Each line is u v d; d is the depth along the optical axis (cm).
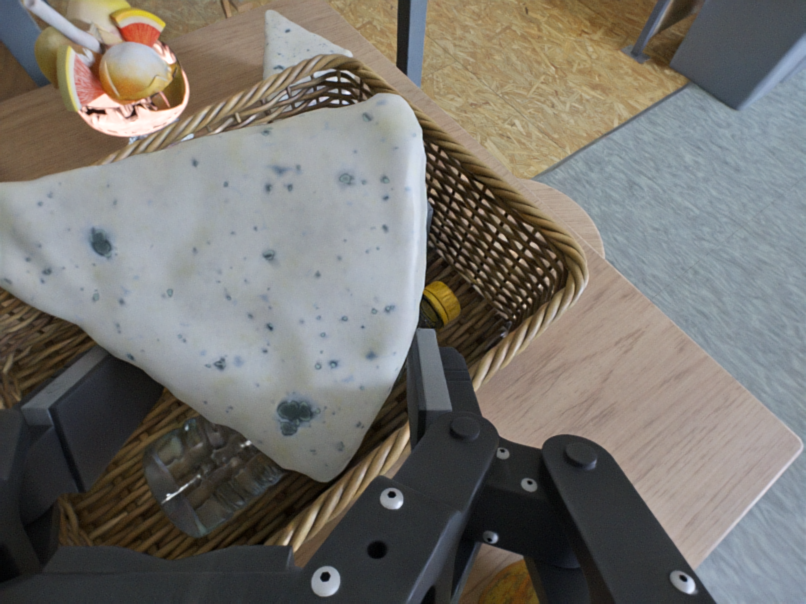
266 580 5.4
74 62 33.2
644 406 32.4
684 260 126.0
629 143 146.7
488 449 7.4
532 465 7.7
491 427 7.9
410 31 81.7
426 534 5.3
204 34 51.5
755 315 118.3
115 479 29.1
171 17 174.0
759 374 110.8
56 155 42.6
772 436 31.6
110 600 5.1
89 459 9.2
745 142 147.8
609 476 6.9
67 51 32.5
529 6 181.3
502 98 155.7
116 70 33.9
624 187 138.0
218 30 51.9
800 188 139.0
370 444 30.3
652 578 5.4
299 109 34.7
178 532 27.6
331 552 5.1
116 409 10.1
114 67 33.9
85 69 34.3
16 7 47.2
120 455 29.6
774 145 147.4
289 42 40.4
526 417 31.9
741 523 95.4
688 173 141.1
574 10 180.6
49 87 47.0
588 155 143.9
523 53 167.3
